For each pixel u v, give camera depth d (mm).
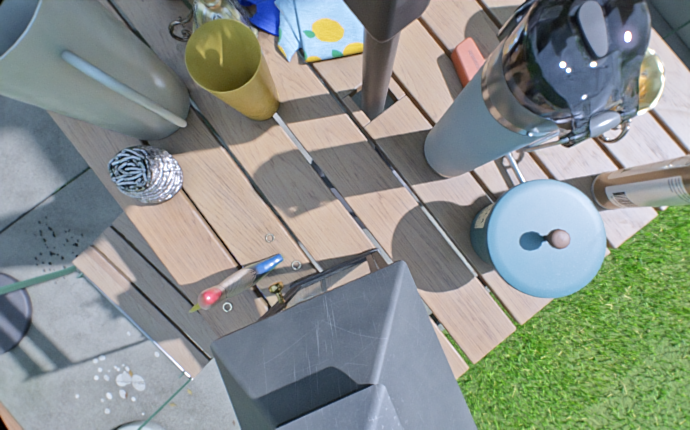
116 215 1141
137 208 404
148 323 676
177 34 418
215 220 403
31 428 1096
